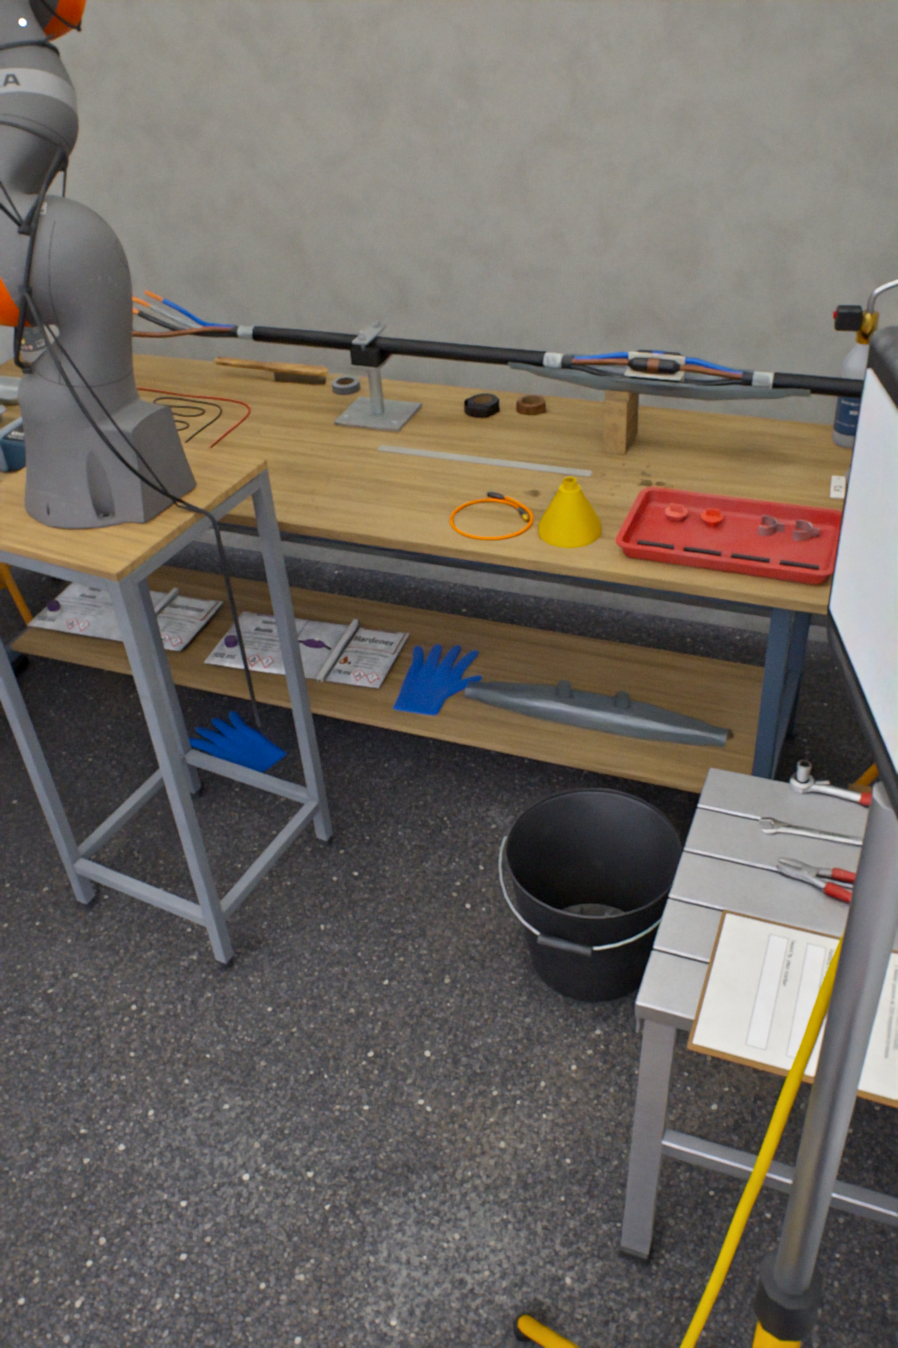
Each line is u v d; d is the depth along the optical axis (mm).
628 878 2169
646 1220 1656
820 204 2244
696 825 1699
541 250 2499
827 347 2397
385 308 2717
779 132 2197
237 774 2407
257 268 2778
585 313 2545
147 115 2651
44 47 1593
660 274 2435
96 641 2689
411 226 2575
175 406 2448
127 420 1687
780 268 2340
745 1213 770
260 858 2209
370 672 2481
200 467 1883
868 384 517
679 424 2240
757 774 2039
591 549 1903
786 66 2128
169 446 1748
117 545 1702
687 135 2258
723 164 2265
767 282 2365
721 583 1801
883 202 2202
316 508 2069
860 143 2158
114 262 1601
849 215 2237
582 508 1900
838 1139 686
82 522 1739
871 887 560
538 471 2126
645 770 2228
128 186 2778
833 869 1596
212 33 2484
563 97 2301
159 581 2878
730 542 1885
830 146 2179
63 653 2659
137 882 2180
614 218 2402
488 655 2551
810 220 2267
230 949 2155
